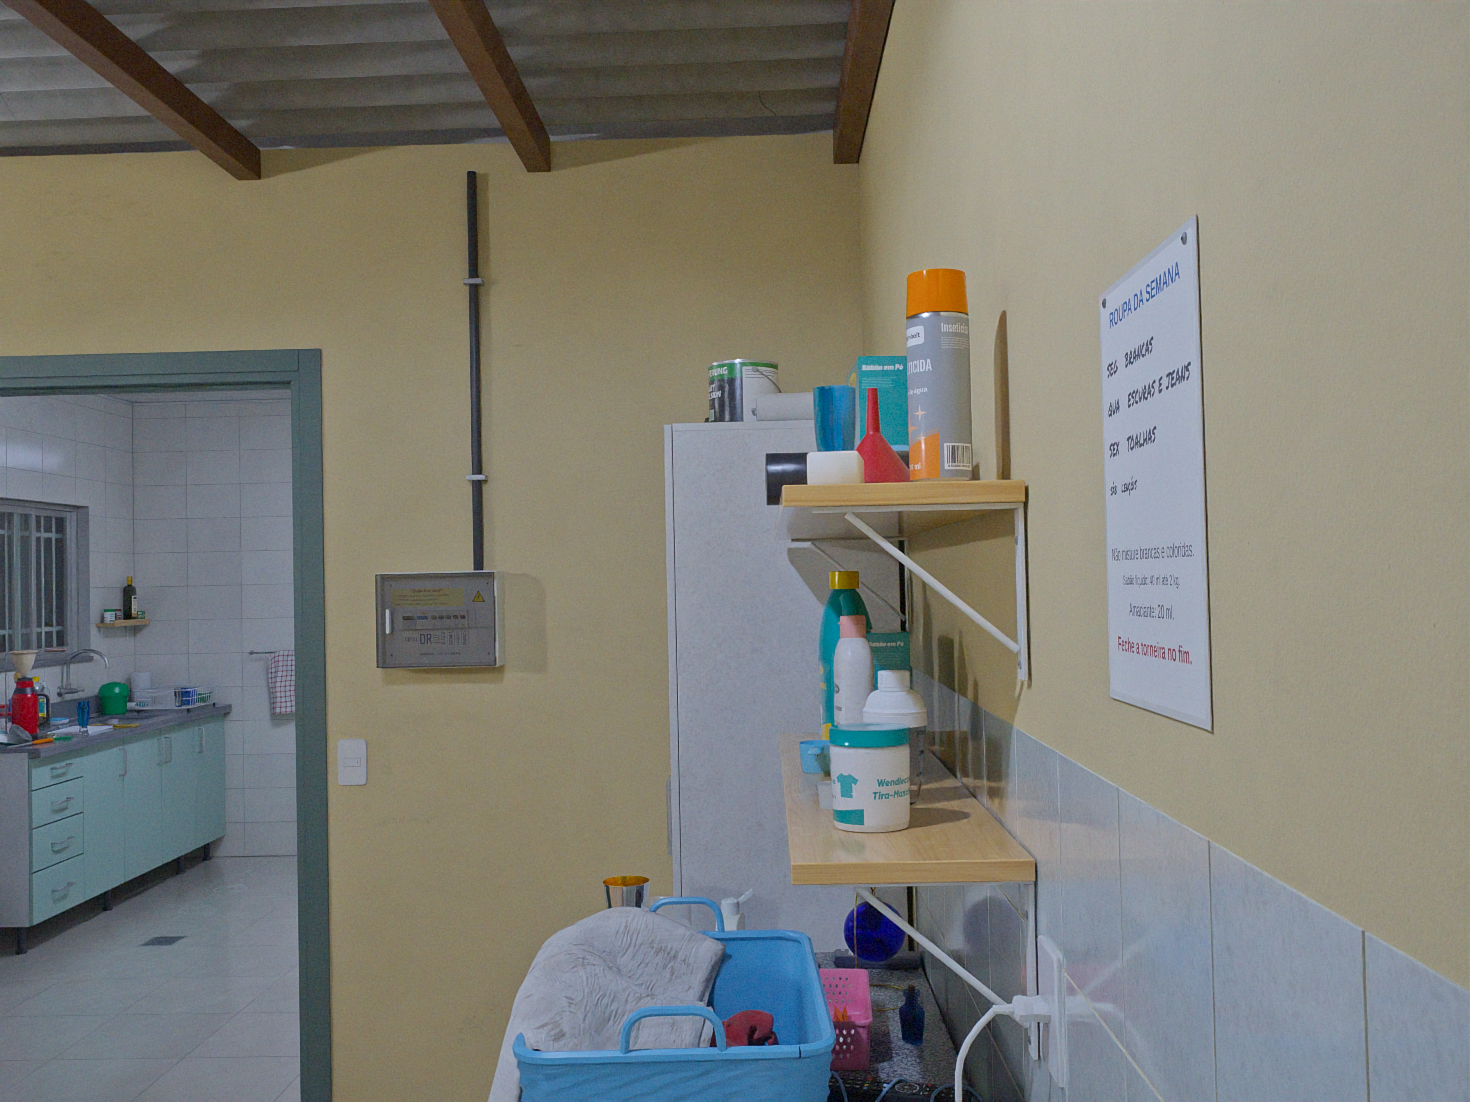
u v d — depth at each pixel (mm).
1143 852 912
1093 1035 1067
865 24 2472
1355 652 580
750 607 2423
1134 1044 946
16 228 3341
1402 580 536
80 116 3071
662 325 3303
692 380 3299
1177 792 838
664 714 3281
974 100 1551
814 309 3297
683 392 3298
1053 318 1160
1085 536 1062
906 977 2196
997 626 1474
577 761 3282
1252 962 709
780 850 2412
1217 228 742
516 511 3300
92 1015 4792
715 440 2432
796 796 1671
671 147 3313
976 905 1660
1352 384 578
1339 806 600
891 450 1479
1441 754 508
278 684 7541
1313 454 620
